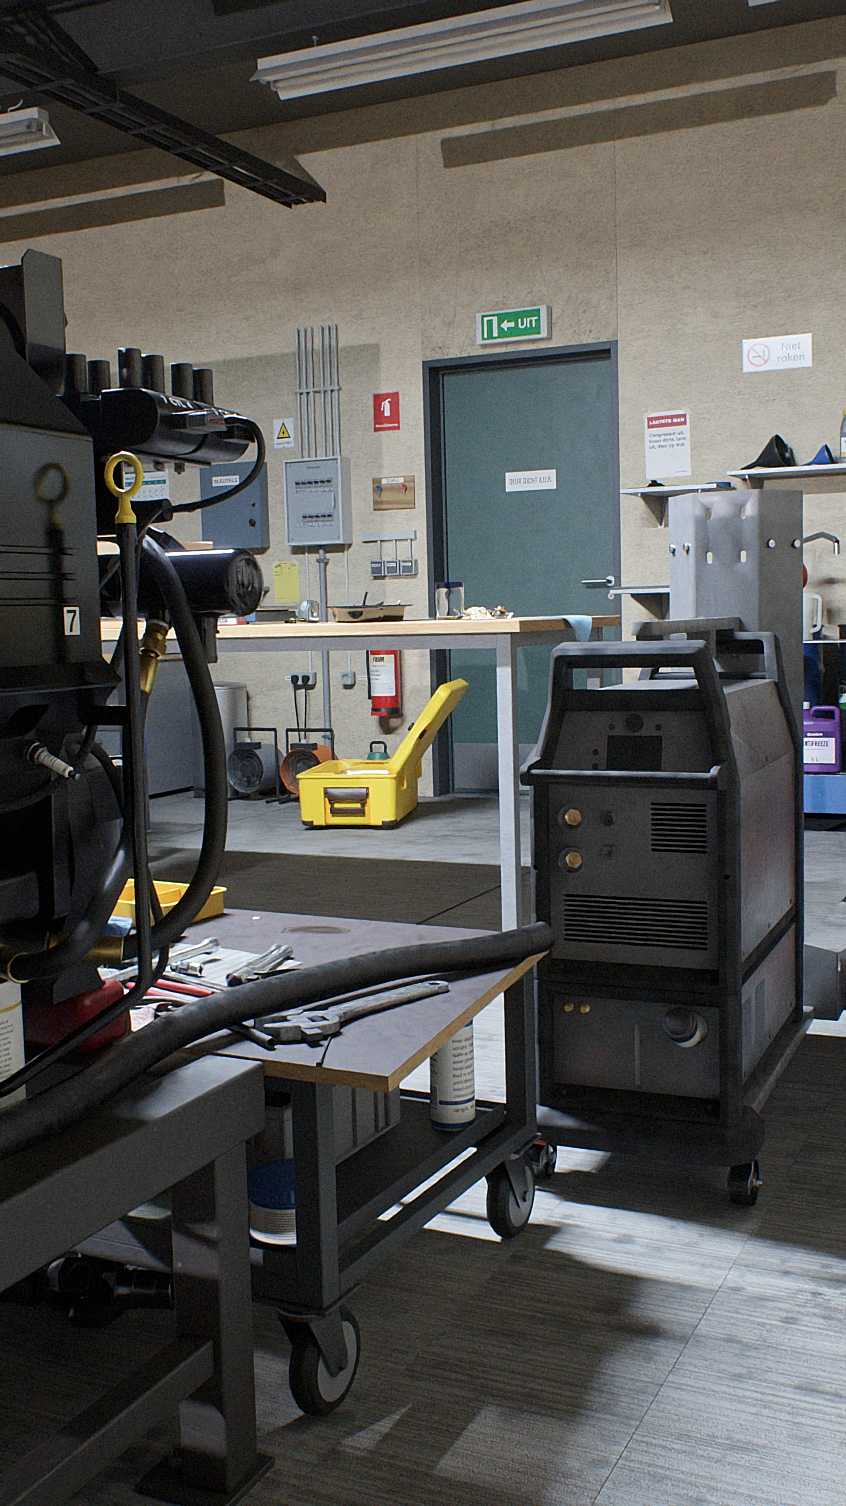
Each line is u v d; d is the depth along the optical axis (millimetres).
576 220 6832
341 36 5451
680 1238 2165
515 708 3690
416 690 7400
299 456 7521
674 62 6576
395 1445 1646
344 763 6872
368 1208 1785
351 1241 2184
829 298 6384
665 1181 2381
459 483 7360
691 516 2917
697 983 2236
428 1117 2154
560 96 6812
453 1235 2196
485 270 7044
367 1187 1898
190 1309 1542
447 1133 2086
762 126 6439
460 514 7373
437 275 7152
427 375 7221
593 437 7044
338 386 7388
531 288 6955
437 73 6815
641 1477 1573
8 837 1428
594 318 6837
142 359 1484
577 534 7121
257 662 7783
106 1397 1420
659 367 6728
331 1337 1687
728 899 2204
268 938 2183
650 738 2276
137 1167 1379
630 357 6781
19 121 5977
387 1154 2011
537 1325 1913
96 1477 1600
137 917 1334
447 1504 1535
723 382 6611
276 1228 1711
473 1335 1891
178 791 7925
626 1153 2277
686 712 2258
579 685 7186
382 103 7196
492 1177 2148
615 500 6873
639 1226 2211
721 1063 2229
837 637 6498
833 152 6323
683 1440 1641
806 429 6475
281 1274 1651
